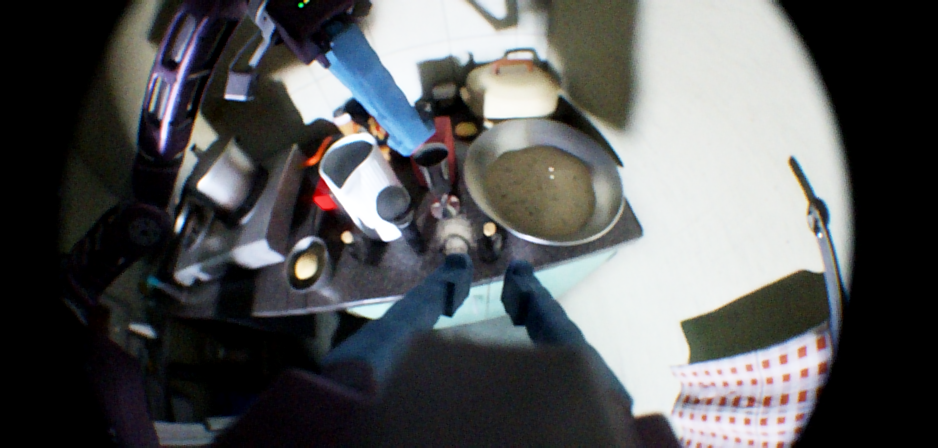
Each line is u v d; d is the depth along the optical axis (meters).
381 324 0.086
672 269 0.309
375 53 0.117
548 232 0.399
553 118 0.567
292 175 0.504
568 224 0.397
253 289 0.437
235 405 0.683
